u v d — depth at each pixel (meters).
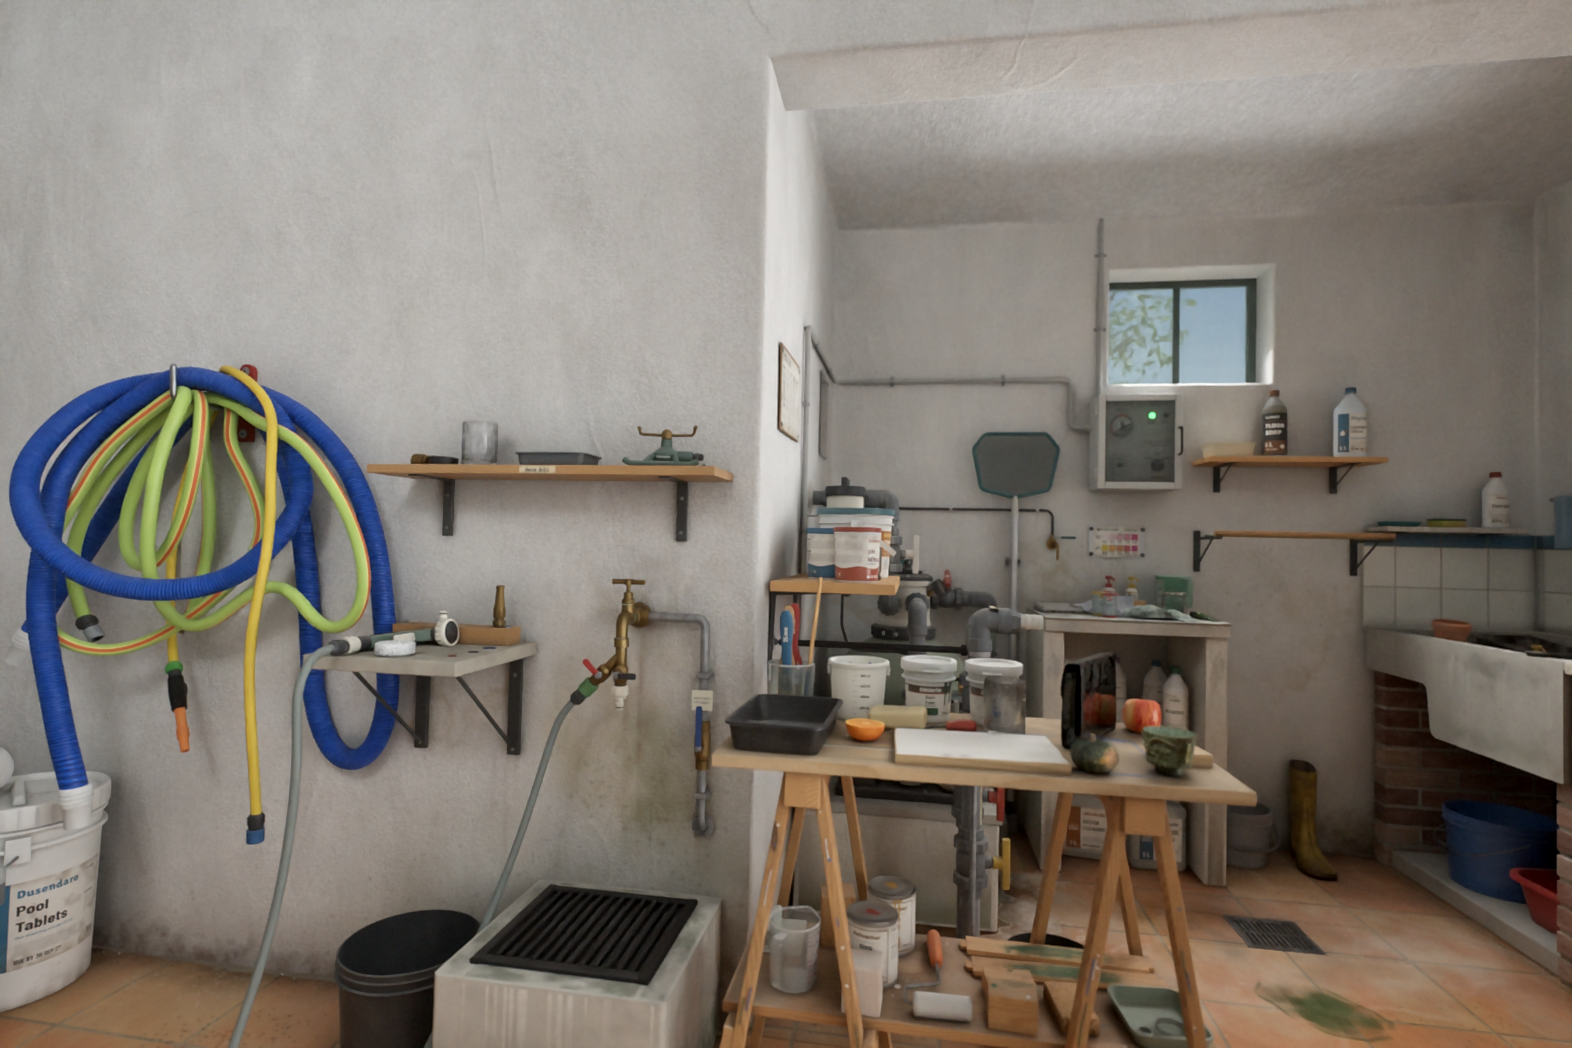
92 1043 1.659
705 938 1.612
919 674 1.578
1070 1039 1.233
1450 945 2.218
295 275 2.008
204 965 1.967
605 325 1.855
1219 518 3.000
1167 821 1.204
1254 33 1.686
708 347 1.811
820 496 2.601
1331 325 2.956
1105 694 1.486
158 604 1.823
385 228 1.966
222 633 2.007
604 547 1.837
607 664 1.695
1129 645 3.040
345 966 1.655
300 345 1.998
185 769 2.010
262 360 2.017
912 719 1.485
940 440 3.190
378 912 1.904
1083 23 1.690
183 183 2.077
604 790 1.816
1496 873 2.394
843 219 3.168
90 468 1.838
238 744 1.985
